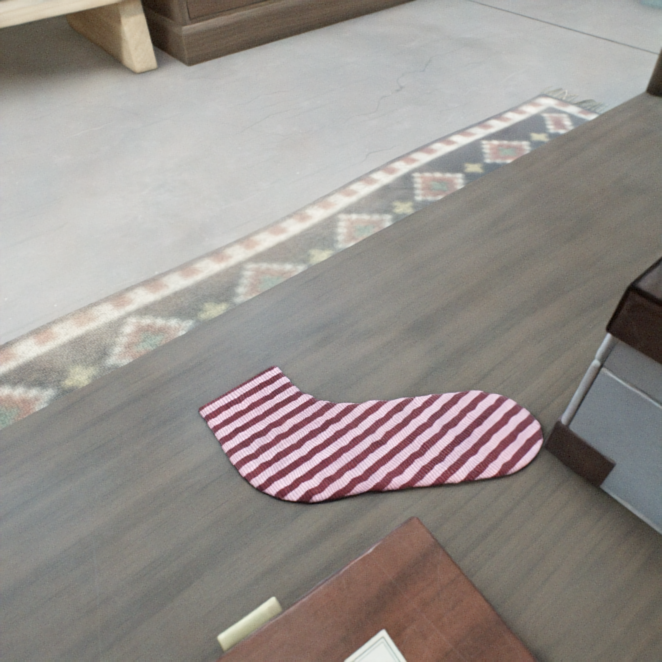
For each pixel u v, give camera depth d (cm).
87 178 100.0
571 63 132.6
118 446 36.9
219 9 135.1
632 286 24.9
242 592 30.1
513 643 23.7
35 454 36.6
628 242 51.1
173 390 40.1
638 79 125.0
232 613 29.4
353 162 101.7
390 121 113.2
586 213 54.6
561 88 122.0
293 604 25.2
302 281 48.4
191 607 29.6
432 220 54.4
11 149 108.6
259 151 105.6
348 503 33.6
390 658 23.4
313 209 90.9
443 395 38.8
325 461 35.3
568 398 38.8
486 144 104.3
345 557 31.3
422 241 52.0
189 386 40.4
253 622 25.0
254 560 31.3
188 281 78.5
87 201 94.6
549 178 59.3
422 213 55.3
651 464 29.5
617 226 52.9
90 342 70.3
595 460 32.5
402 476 34.4
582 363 41.0
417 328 44.0
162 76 133.2
